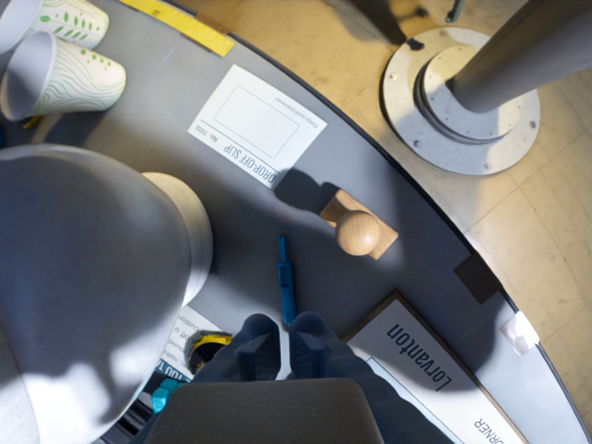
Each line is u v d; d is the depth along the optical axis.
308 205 0.255
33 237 0.080
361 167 0.235
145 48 0.163
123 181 0.129
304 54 0.722
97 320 0.113
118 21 0.137
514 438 0.365
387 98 0.768
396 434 0.095
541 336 1.211
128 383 0.150
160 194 0.177
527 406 0.353
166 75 0.184
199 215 0.245
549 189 0.899
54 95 0.116
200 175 0.240
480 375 0.334
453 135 0.775
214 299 0.305
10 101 0.101
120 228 0.121
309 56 0.726
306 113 0.210
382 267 0.281
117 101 0.191
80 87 0.134
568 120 0.743
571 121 0.742
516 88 0.443
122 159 0.226
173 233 0.179
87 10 0.099
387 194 0.246
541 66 0.316
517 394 0.345
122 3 0.124
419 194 0.244
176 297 0.190
